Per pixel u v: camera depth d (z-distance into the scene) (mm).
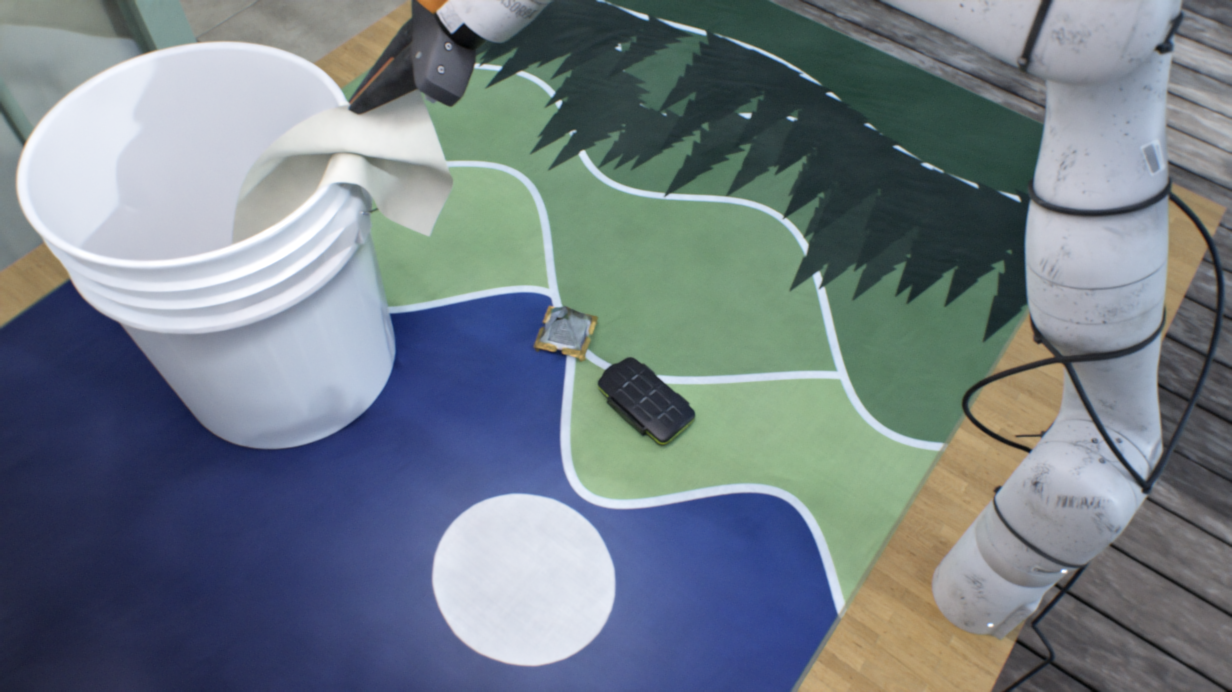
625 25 1582
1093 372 711
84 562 1005
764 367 1180
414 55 746
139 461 1078
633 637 976
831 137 1433
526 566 1018
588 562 1023
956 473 1101
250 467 1078
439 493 1066
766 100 1479
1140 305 635
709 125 1441
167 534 1027
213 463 1079
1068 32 515
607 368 1160
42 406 1117
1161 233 615
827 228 1323
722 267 1275
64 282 1227
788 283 1262
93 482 1061
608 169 1379
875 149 1421
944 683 958
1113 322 642
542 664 957
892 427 1134
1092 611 1912
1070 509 749
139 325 857
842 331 1217
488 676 949
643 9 1609
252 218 923
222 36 2915
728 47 1555
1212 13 3144
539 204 1333
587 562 1023
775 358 1189
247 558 1014
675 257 1283
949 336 1217
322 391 1028
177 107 990
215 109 1009
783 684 952
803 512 1065
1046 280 651
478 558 1022
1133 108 592
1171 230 1342
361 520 1044
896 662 969
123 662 945
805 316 1230
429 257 1270
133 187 1005
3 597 980
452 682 944
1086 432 762
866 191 1368
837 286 1261
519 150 1397
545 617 986
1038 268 653
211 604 983
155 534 1027
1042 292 661
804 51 1555
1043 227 639
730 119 1451
